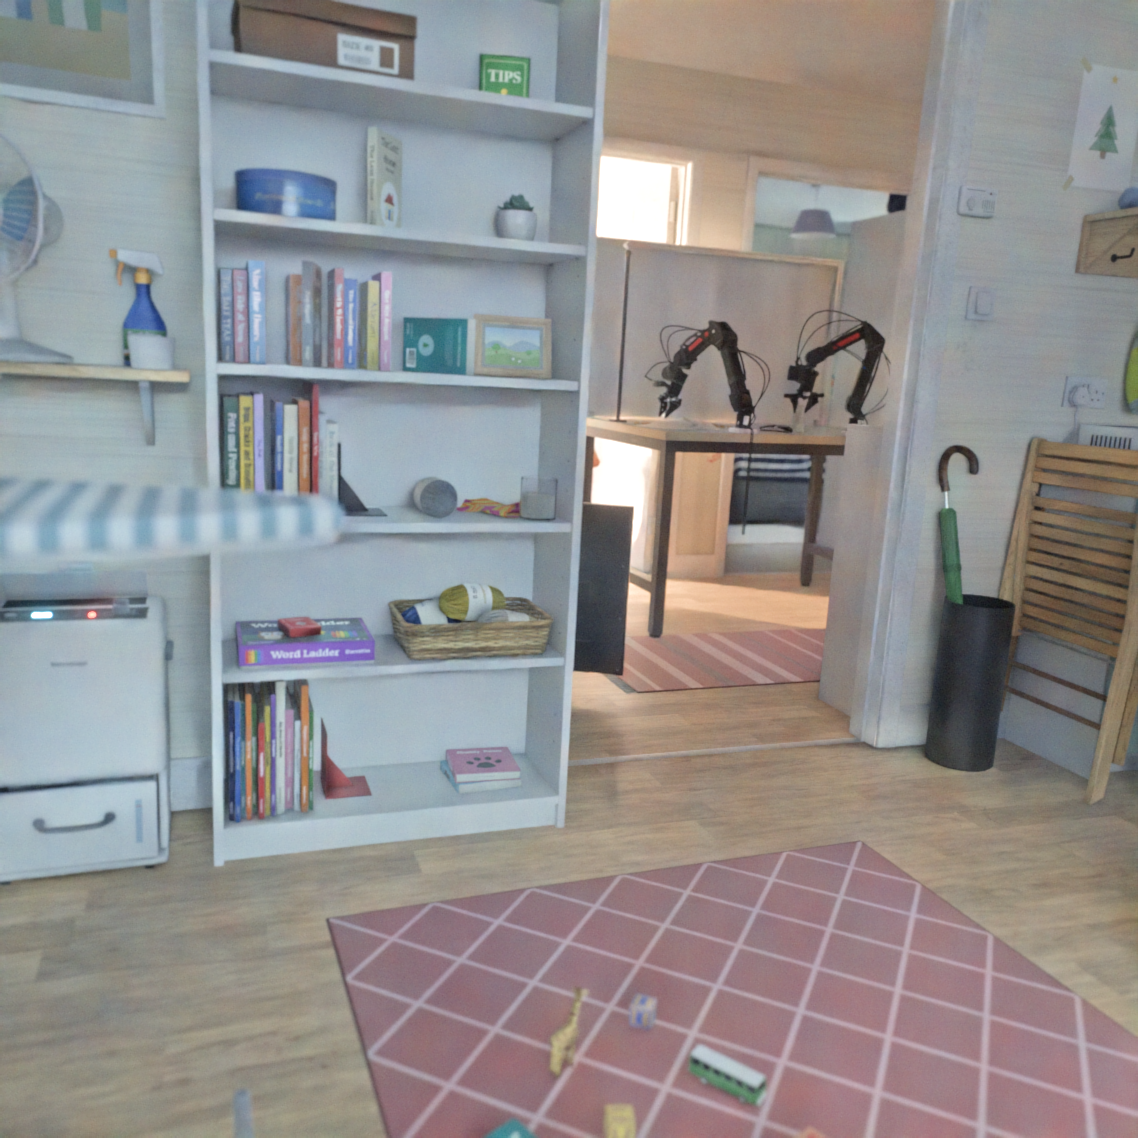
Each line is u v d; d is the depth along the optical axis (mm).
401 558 2341
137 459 2148
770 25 4118
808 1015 1683
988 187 2697
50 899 1927
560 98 2210
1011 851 2337
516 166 2248
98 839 1973
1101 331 2915
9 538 820
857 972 1813
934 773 2777
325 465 2081
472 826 2269
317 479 2024
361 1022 1605
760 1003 1707
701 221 4898
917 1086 1532
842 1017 1684
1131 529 2568
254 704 2093
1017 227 2752
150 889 1976
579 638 3288
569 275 2176
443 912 1931
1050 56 2677
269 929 1858
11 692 1873
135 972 1716
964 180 2650
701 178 4838
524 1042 1577
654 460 5208
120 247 2059
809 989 1754
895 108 5115
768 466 7128
